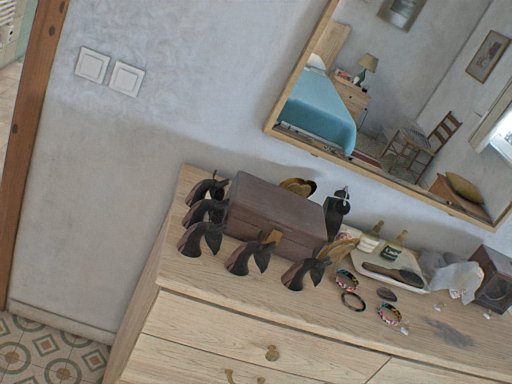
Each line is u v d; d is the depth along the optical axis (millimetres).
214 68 1164
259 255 967
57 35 1081
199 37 1119
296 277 1020
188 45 1129
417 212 1431
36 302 1606
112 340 1708
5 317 1596
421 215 1438
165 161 1305
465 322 1259
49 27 1068
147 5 1070
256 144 1285
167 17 1088
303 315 976
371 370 1078
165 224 1309
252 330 979
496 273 1303
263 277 1024
